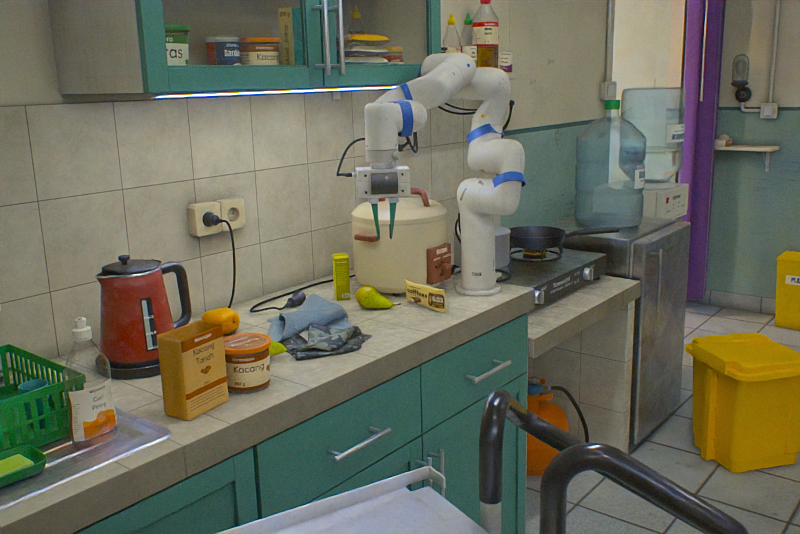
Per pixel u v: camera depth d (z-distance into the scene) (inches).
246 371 58.62
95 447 51.38
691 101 175.43
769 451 112.10
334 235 93.93
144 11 56.58
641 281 112.10
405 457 70.92
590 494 107.28
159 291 63.75
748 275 185.19
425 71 78.75
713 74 173.10
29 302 65.59
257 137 82.71
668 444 121.05
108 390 51.90
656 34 187.62
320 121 89.71
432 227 82.86
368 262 83.64
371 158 69.45
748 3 173.73
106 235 70.38
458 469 78.99
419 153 105.03
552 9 128.69
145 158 72.52
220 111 78.53
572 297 103.40
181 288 67.98
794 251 176.76
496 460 36.90
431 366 72.37
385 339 70.64
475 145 82.28
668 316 121.67
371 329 73.55
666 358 123.38
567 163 139.70
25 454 49.71
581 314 96.50
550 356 119.97
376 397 66.47
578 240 117.07
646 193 130.62
